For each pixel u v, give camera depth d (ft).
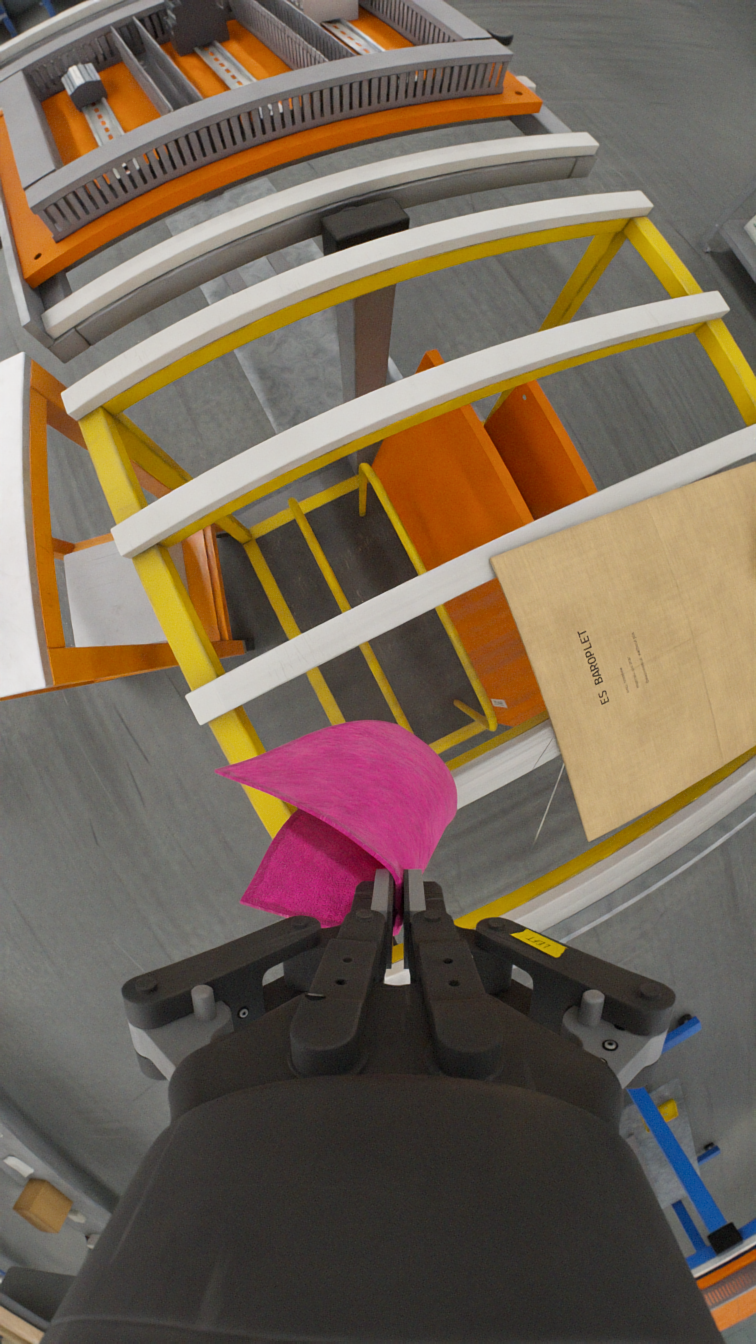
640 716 1.307
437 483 2.716
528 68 3.699
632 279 4.017
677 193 3.901
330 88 1.005
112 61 1.006
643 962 4.541
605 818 1.326
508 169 1.266
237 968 0.323
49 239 1.117
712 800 1.353
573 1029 0.264
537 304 4.042
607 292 4.031
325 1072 0.211
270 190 3.220
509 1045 0.236
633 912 4.485
